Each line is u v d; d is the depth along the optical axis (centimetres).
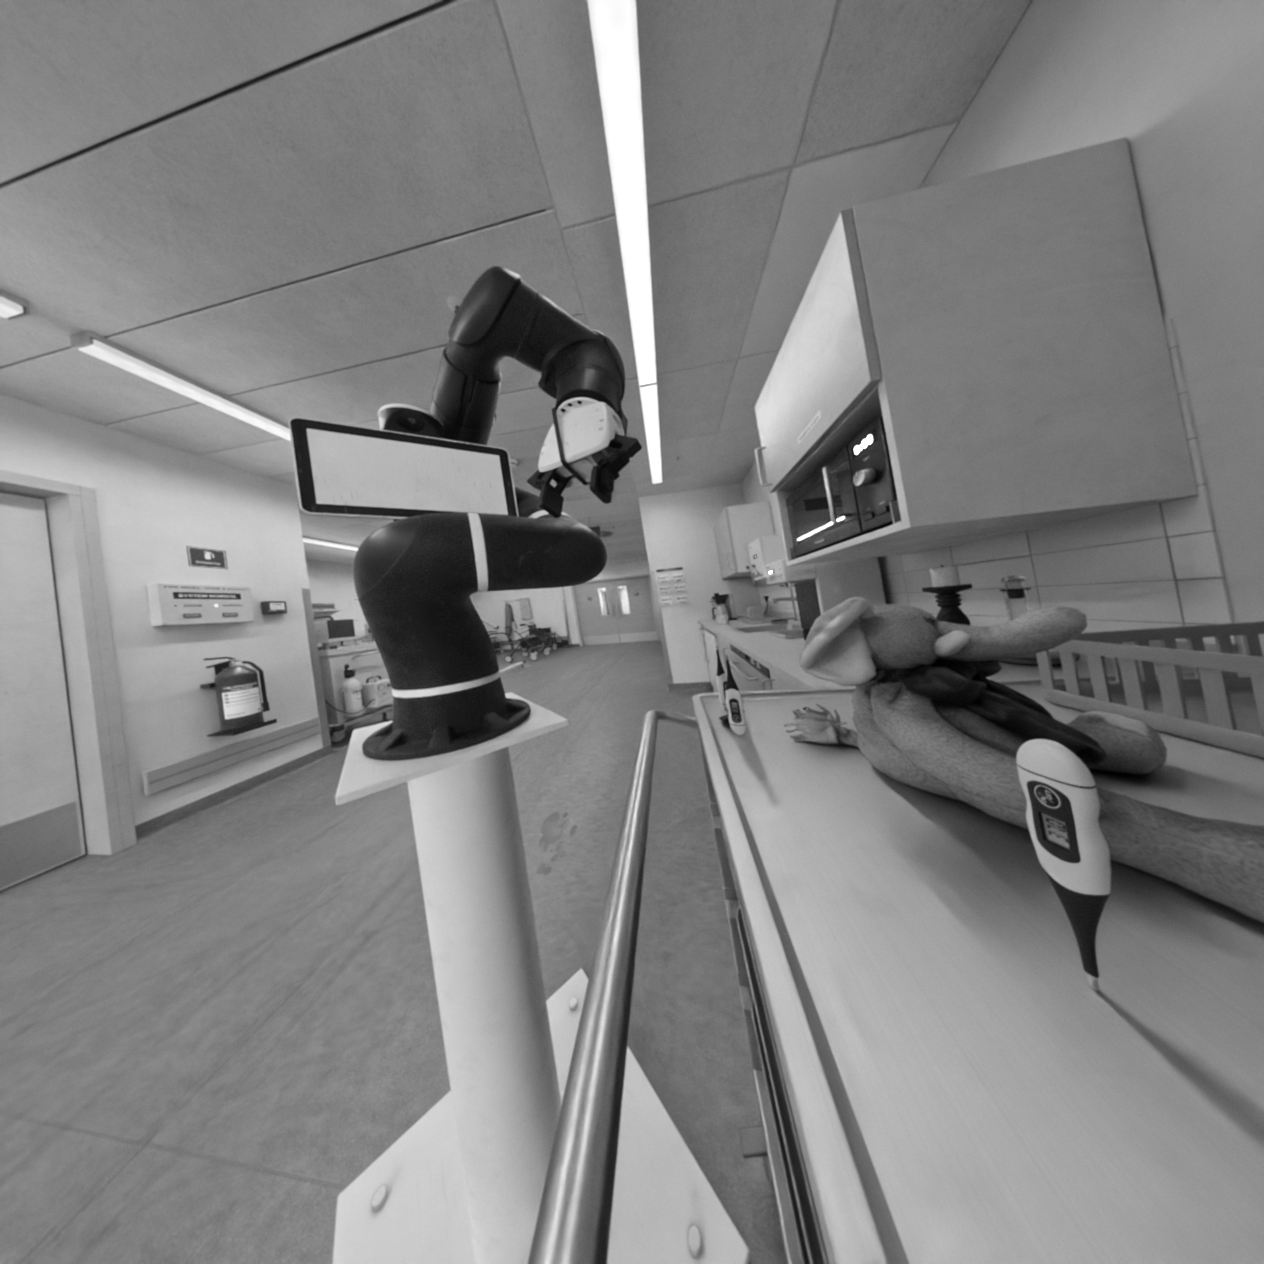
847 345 60.7
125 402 133.9
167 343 109.6
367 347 118.0
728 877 48.9
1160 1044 10.4
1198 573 50.3
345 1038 65.3
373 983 75.0
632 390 154.2
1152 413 49.9
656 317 116.2
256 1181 49.0
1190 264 46.9
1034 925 14.2
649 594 748.2
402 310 105.4
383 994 72.5
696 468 251.4
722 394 163.3
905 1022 11.4
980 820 20.6
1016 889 15.9
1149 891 15.2
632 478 260.4
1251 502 45.2
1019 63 61.8
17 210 74.1
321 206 78.1
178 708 155.5
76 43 54.5
